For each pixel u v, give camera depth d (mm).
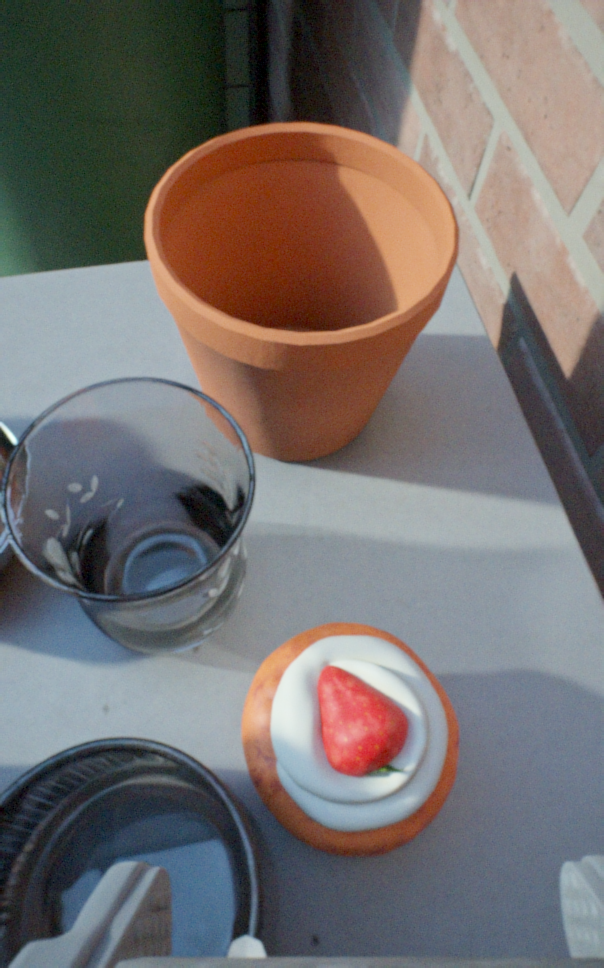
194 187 271
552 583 298
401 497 317
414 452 329
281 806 209
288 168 286
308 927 235
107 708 268
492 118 432
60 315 366
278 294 339
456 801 255
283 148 279
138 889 111
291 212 303
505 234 436
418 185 264
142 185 724
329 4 755
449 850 247
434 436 334
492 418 340
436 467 326
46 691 271
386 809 199
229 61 1137
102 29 574
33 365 349
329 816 199
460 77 463
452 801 255
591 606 294
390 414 340
